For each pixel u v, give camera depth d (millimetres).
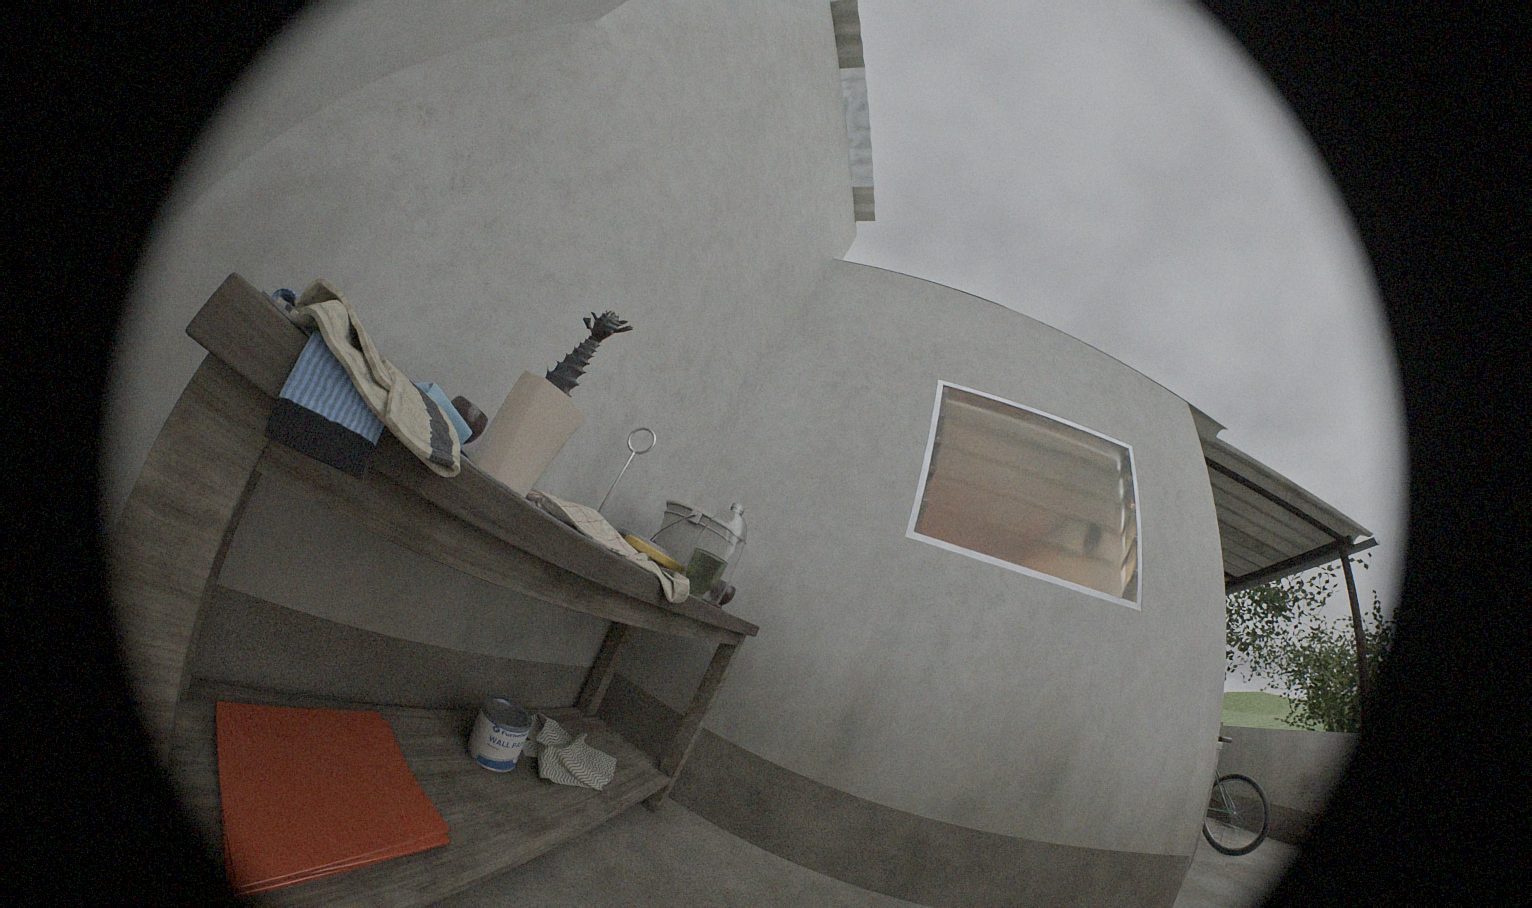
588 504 982
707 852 722
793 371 1788
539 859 425
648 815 810
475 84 257
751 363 1658
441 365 483
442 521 218
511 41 244
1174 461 997
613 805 616
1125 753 604
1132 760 577
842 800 869
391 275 328
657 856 625
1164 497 957
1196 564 772
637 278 869
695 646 1253
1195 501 877
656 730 1118
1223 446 1015
